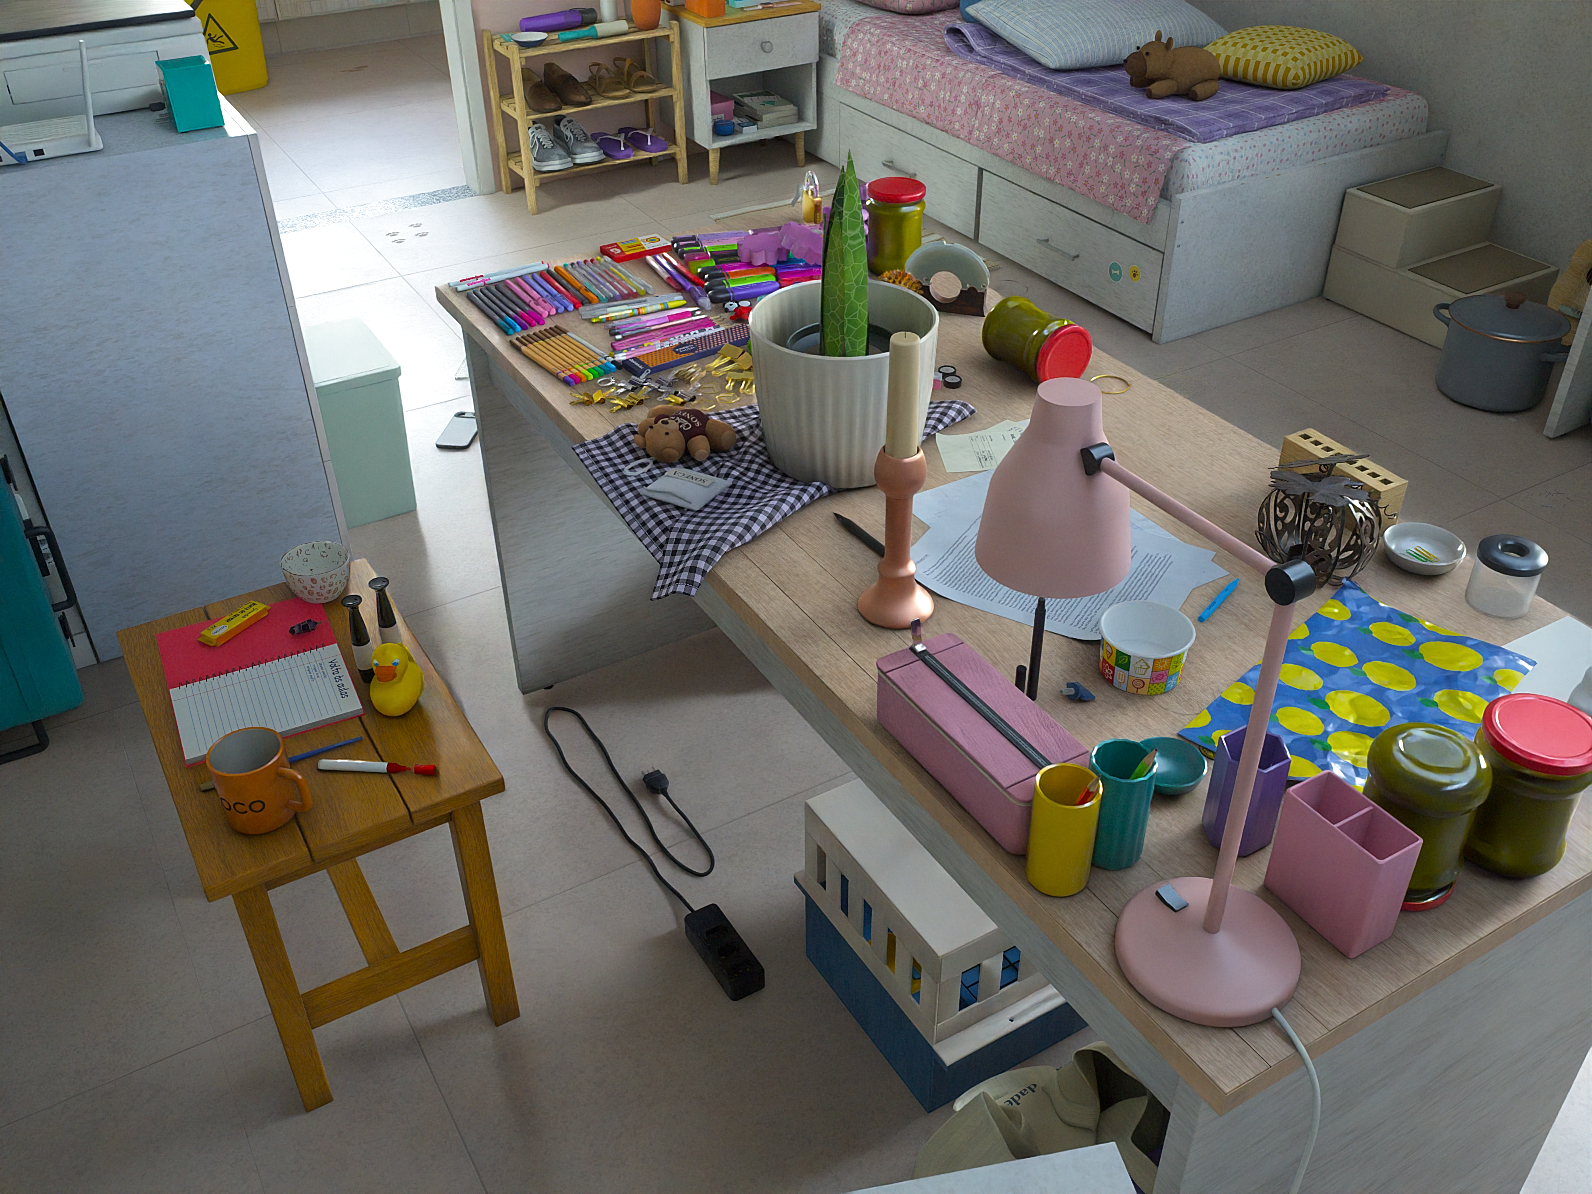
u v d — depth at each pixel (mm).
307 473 2593
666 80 4620
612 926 2062
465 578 2791
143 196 2223
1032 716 1178
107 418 2361
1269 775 1086
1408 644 1359
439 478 3107
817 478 1588
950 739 1162
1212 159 3445
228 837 1584
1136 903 1073
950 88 4054
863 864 1747
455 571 2812
